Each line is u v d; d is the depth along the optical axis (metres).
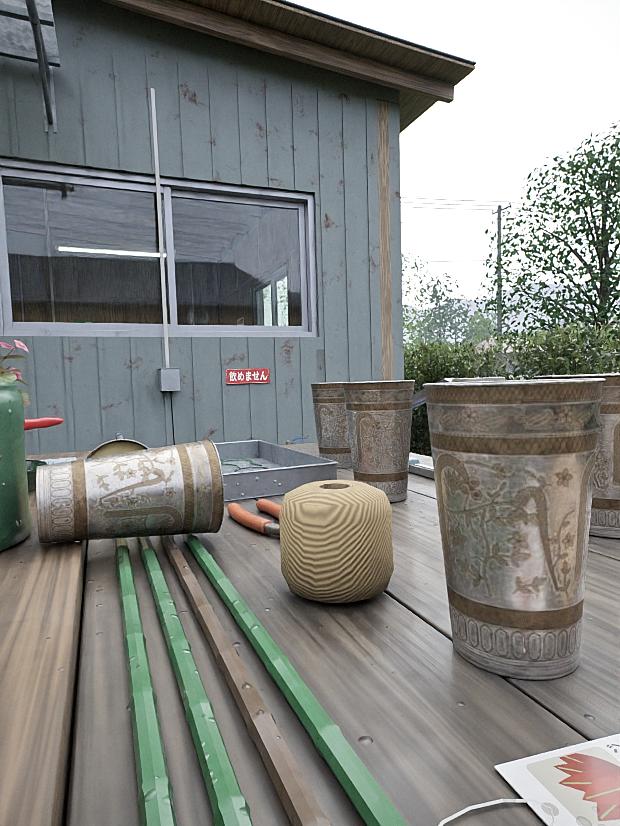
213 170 2.766
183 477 0.463
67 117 2.521
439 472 0.286
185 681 0.256
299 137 2.937
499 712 0.242
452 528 0.280
